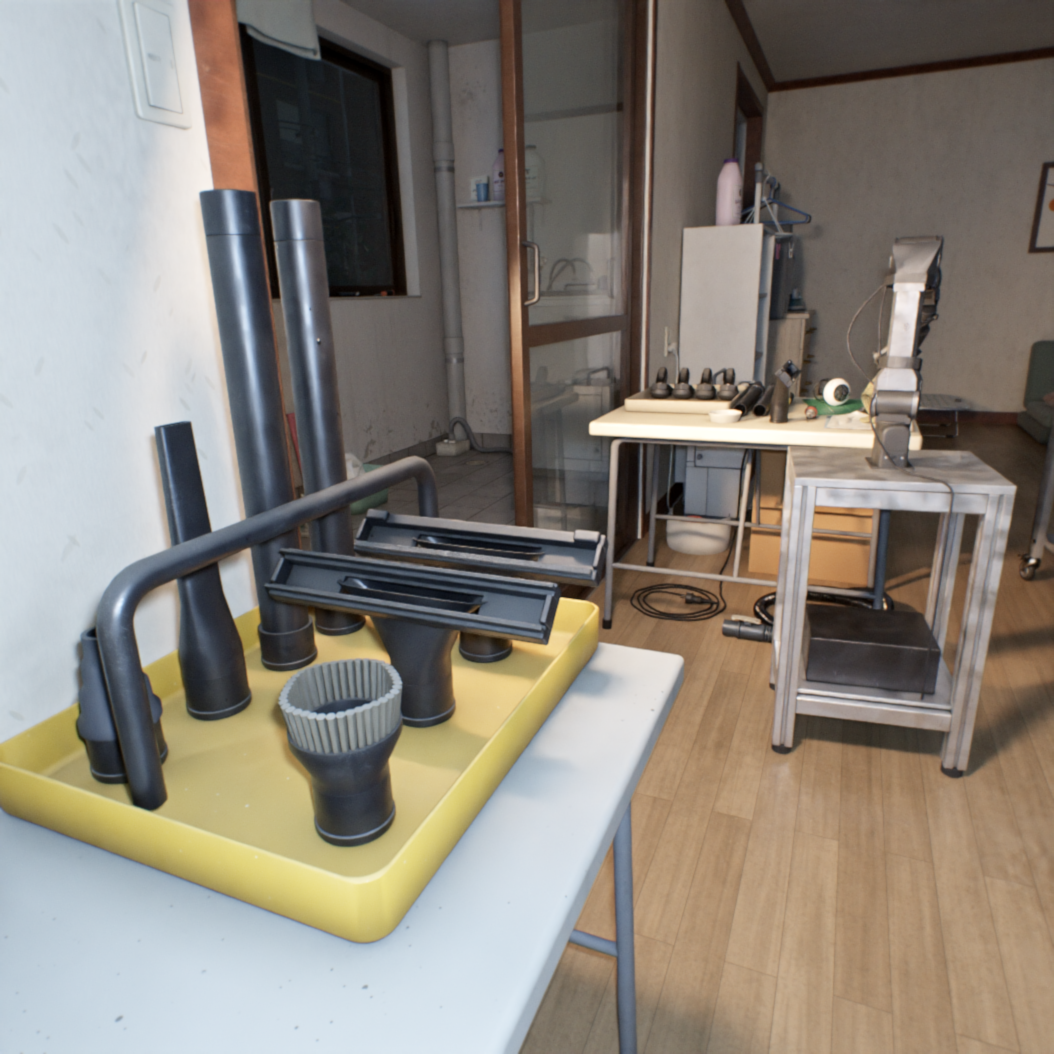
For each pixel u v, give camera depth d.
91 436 0.767
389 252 4.318
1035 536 2.398
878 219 5.162
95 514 0.780
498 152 4.173
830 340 5.499
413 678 0.650
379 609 0.631
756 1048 0.977
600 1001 1.048
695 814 1.416
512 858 0.516
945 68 4.772
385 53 3.876
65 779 0.606
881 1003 1.034
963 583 2.465
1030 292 4.943
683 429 1.905
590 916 1.191
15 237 0.680
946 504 1.352
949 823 1.374
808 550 1.445
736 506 3.049
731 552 2.816
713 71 3.436
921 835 1.346
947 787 1.472
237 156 0.899
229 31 0.870
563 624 0.833
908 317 1.401
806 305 5.495
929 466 1.469
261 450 0.707
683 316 3.238
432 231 4.463
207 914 0.476
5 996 0.423
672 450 3.233
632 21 2.363
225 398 0.928
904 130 4.960
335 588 0.671
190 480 0.644
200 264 0.873
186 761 0.626
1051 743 1.602
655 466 2.540
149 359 0.822
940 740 1.623
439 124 4.207
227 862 0.474
